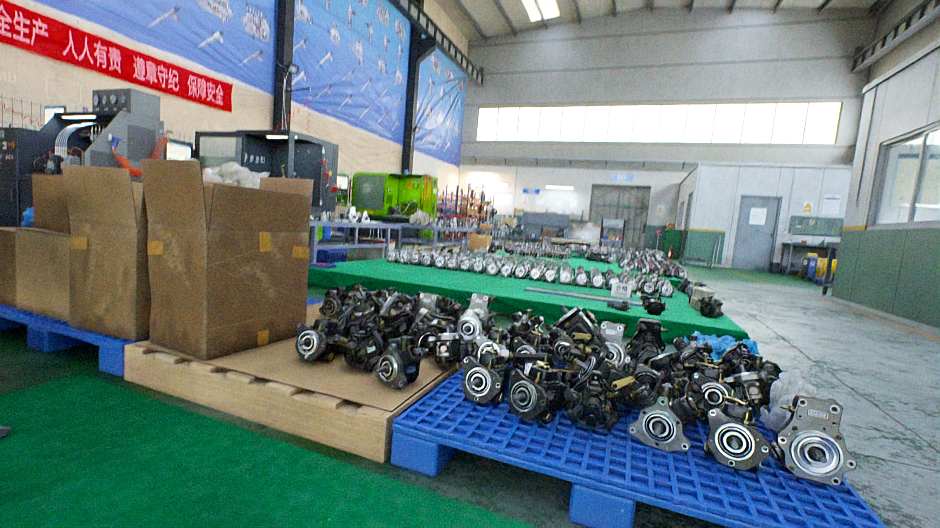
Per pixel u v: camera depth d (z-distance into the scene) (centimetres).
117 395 140.4
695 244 1245.6
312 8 1068.7
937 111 433.0
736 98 1627.1
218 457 111.1
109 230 156.7
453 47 1658.3
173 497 94.8
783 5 1543.4
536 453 104.6
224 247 143.7
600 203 1860.0
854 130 1505.6
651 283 381.3
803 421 101.6
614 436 116.8
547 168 1901.3
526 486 110.3
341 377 137.7
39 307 179.1
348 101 1236.7
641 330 181.8
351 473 109.0
